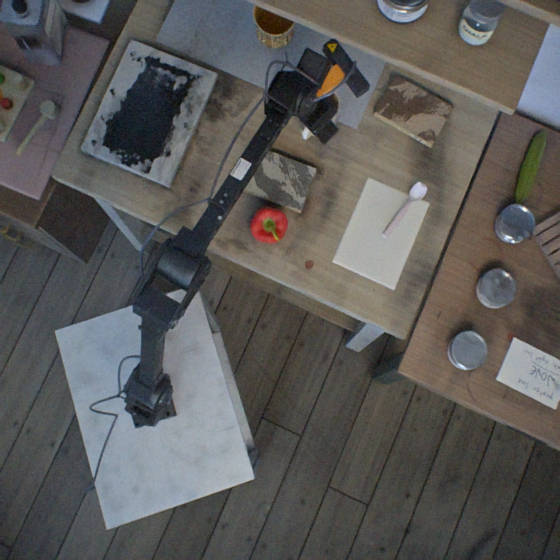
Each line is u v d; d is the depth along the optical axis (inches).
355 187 66.09
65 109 77.30
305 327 97.98
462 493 94.32
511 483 94.53
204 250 50.52
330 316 89.48
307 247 65.15
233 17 68.85
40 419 95.91
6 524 93.67
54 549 93.15
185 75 67.07
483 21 48.97
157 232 91.27
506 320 68.01
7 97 75.31
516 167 70.52
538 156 69.19
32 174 76.10
